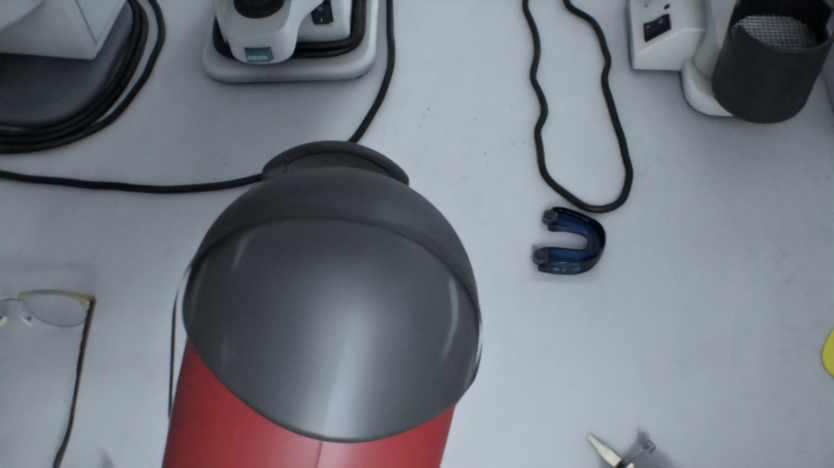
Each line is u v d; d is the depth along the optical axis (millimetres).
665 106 826
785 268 718
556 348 684
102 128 834
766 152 789
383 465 246
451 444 642
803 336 682
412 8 918
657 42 819
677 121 814
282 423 235
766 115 719
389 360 237
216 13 825
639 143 801
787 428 640
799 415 645
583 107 829
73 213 779
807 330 685
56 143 820
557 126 816
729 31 704
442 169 792
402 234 243
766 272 717
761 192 764
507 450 638
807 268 717
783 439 635
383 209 246
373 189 254
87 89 841
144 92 862
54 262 749
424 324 241
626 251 734
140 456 646
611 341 686
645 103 829
